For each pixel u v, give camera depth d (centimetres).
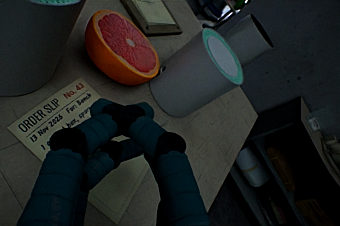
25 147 17.6
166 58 40.3
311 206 154.8
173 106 31.3
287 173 159.9
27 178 16.6
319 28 147.0
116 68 22.7
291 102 173.8
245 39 102.7
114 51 22.1
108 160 13.6
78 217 10.3
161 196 9.3
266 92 188.0
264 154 157.0
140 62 25.3
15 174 16.1
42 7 11.3
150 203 23.9
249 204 176.5
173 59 29.7
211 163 35.4
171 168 9.7
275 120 156.7
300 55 161.3
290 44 162.9
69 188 7.9
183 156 10.5
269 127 150.4
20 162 16.8
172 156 10.3
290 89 175.0
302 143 181.4
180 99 29.9
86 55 26.9
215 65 24.8
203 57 25.3
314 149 127.2
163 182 9.4
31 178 16.8
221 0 337.6
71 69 24.5
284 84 176.6
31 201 6.9
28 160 17.3
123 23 26.9
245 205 182.9
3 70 14.9
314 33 149.9
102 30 22.2
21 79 16.7
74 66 24.9
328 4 140.6
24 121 18.3
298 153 186.5
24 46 13.5
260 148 156.6
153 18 40.6
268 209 180.9
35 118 19.1
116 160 14.3
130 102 28.6
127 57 23.5
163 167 9.9
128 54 24.0
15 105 18.4
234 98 55.1
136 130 11.7
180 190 8.8
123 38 25.0
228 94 53.6
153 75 26.2
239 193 182.3
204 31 27.7
